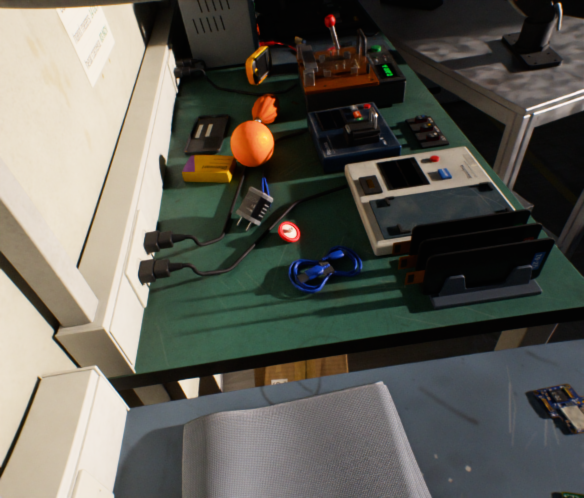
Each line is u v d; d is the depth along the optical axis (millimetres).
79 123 588
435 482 398
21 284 407
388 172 695
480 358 480
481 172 674
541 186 1848
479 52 1129
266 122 870
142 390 568
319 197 710
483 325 521
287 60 1119
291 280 573
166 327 549
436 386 461
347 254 603
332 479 401
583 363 467
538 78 997
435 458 411
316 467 409
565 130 2122
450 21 1300
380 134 765
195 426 439
